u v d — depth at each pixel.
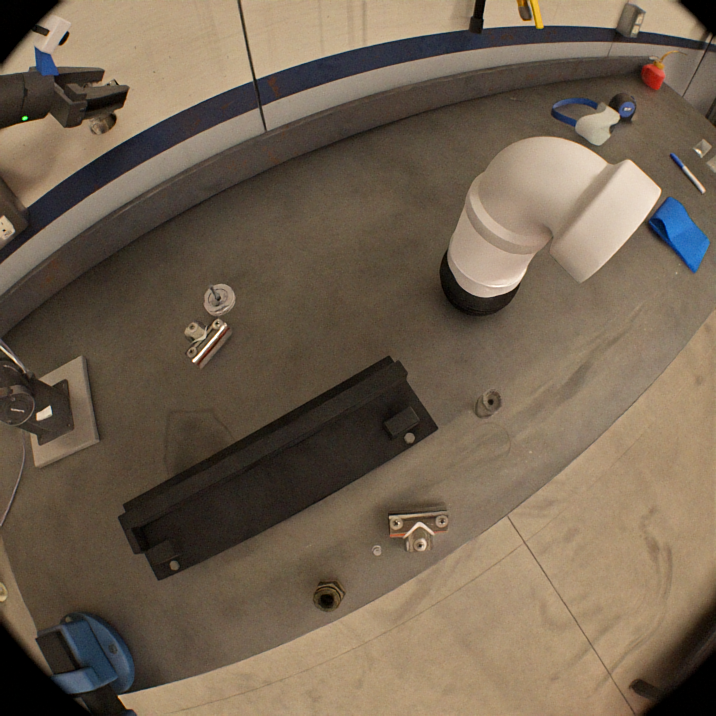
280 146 0.678
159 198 0.615
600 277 0.630
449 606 1.190
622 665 1.022
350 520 0.487
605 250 0.301
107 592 0.425
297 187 0.693
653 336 0.587
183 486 0.459
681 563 1.178
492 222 0.412
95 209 0.567
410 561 0.465
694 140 0.851
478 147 0.745
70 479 0.488
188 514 0.471
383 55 0.629
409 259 0.634
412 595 1.209
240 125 0.617
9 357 0.412
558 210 0.332
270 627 0.426
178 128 0.548
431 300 0.606
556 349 0.577
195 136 0.582
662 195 0.728
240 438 0.525
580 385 0.555
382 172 0.709
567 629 1.123
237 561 0.461
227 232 0.655
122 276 0.625
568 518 1.300
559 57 0.826
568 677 1.033
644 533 1.252
